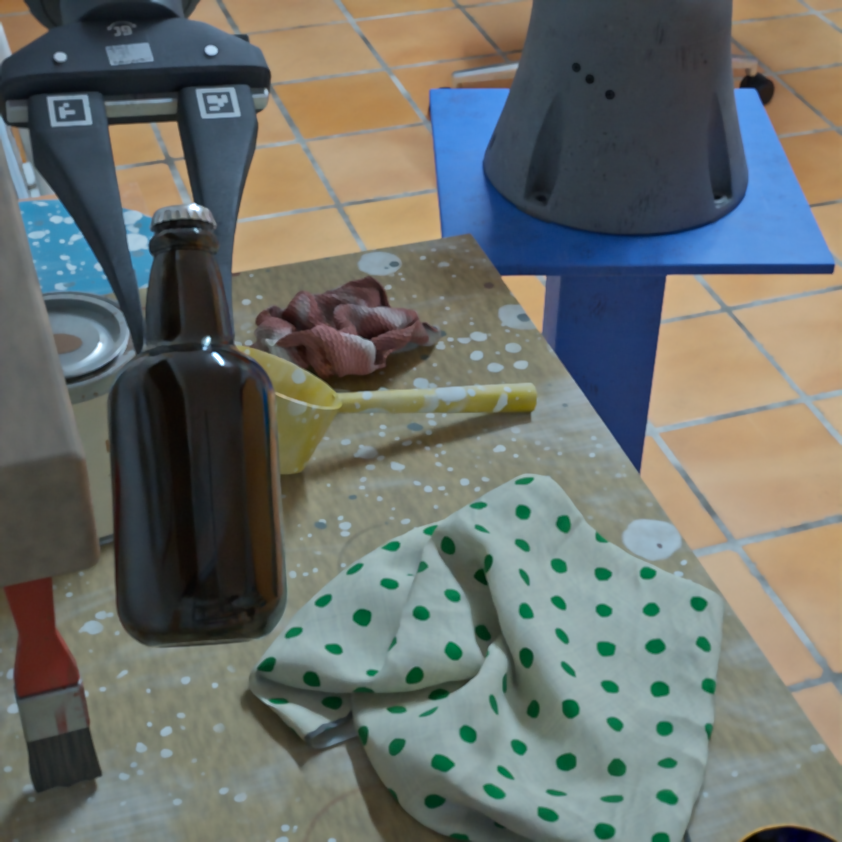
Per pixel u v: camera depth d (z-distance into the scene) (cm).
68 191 67.9
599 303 144.5
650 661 83.3
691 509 216.1
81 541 20.1
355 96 315.4
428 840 75.0
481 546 85.6
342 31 340.5
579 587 87.4
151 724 80.5
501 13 349.6
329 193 284.2
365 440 99.4
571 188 131.3
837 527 213.5
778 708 82.0
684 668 82.6
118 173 288.6
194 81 72.3
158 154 294.7
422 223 276.0
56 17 76.5
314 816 76.0
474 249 117.9
